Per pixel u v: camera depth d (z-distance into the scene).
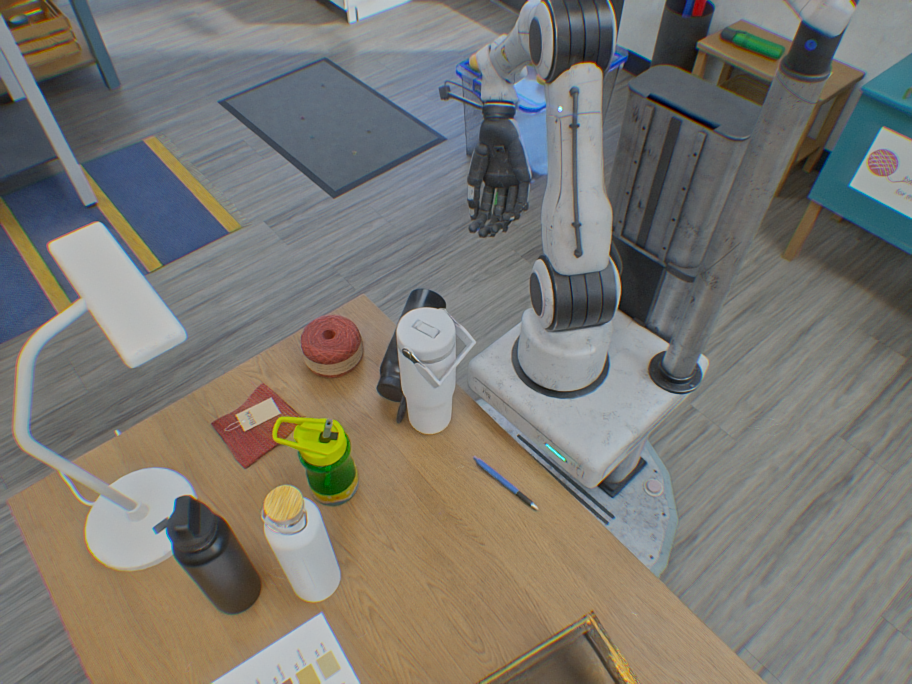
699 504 1.930
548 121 0.945
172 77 3.364
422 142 3.011
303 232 2.649
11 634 1.709
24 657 1.675
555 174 0.948
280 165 2.917
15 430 0.825
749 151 0.817
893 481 1.976
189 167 2.908
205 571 0.865
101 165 2.909
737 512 1.915
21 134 2.658
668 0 2.859
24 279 2.482
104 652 0.969
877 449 2.042
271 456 1.168
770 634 1.709
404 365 1.045
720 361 2.252
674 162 1.004
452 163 2.926
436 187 2.823
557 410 1.122
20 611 1.744
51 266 2.524
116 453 1.171
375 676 0.949
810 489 1.960
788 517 1.905
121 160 2.931
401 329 1.023
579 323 1.028
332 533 1.080
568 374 1.103
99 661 0.961
